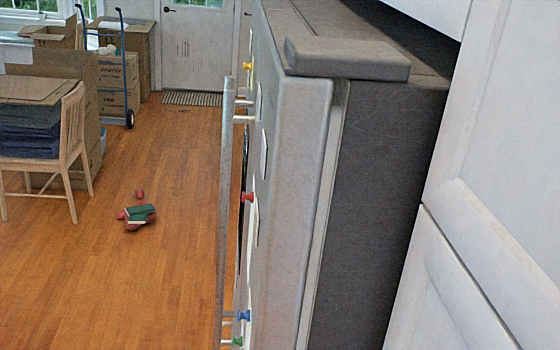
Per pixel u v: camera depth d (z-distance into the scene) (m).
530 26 0.422
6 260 2.881
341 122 0.603
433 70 0.656
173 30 5.671
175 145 4.583
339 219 0.654
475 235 0.484
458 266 0.515
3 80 3.088
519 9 0.440
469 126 0.513
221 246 1.124
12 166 3.064
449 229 0.540
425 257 0.599
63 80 3.210
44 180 3.612
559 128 0.380
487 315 0.456
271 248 0.666
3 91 2.915
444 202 0.555
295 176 0.618
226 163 1.029
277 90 0.583
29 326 2.450
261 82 0.862
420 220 0.619
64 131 2.978
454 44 0.852
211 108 5.595
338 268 0.692
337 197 0.638
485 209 0.477
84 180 3.642
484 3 0.488
